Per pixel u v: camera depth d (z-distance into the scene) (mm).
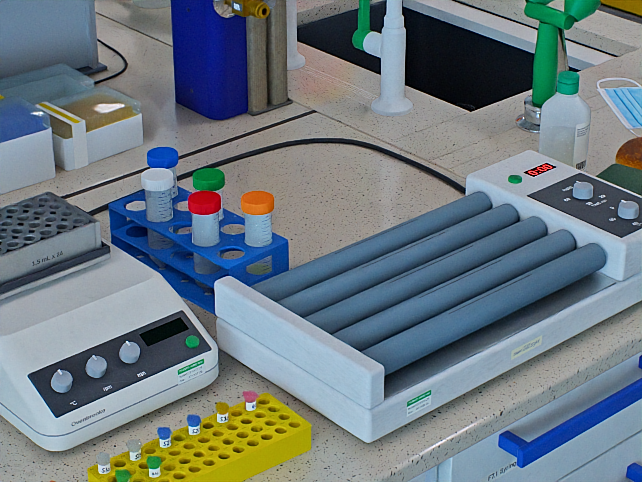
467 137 2085
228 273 1631
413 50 2732
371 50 2147
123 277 1557
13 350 1449
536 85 2088
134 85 2249
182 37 2122
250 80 2130
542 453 1585
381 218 1874
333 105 2183
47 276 1530
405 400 1449
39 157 1947
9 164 1922
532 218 1682
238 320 1538
